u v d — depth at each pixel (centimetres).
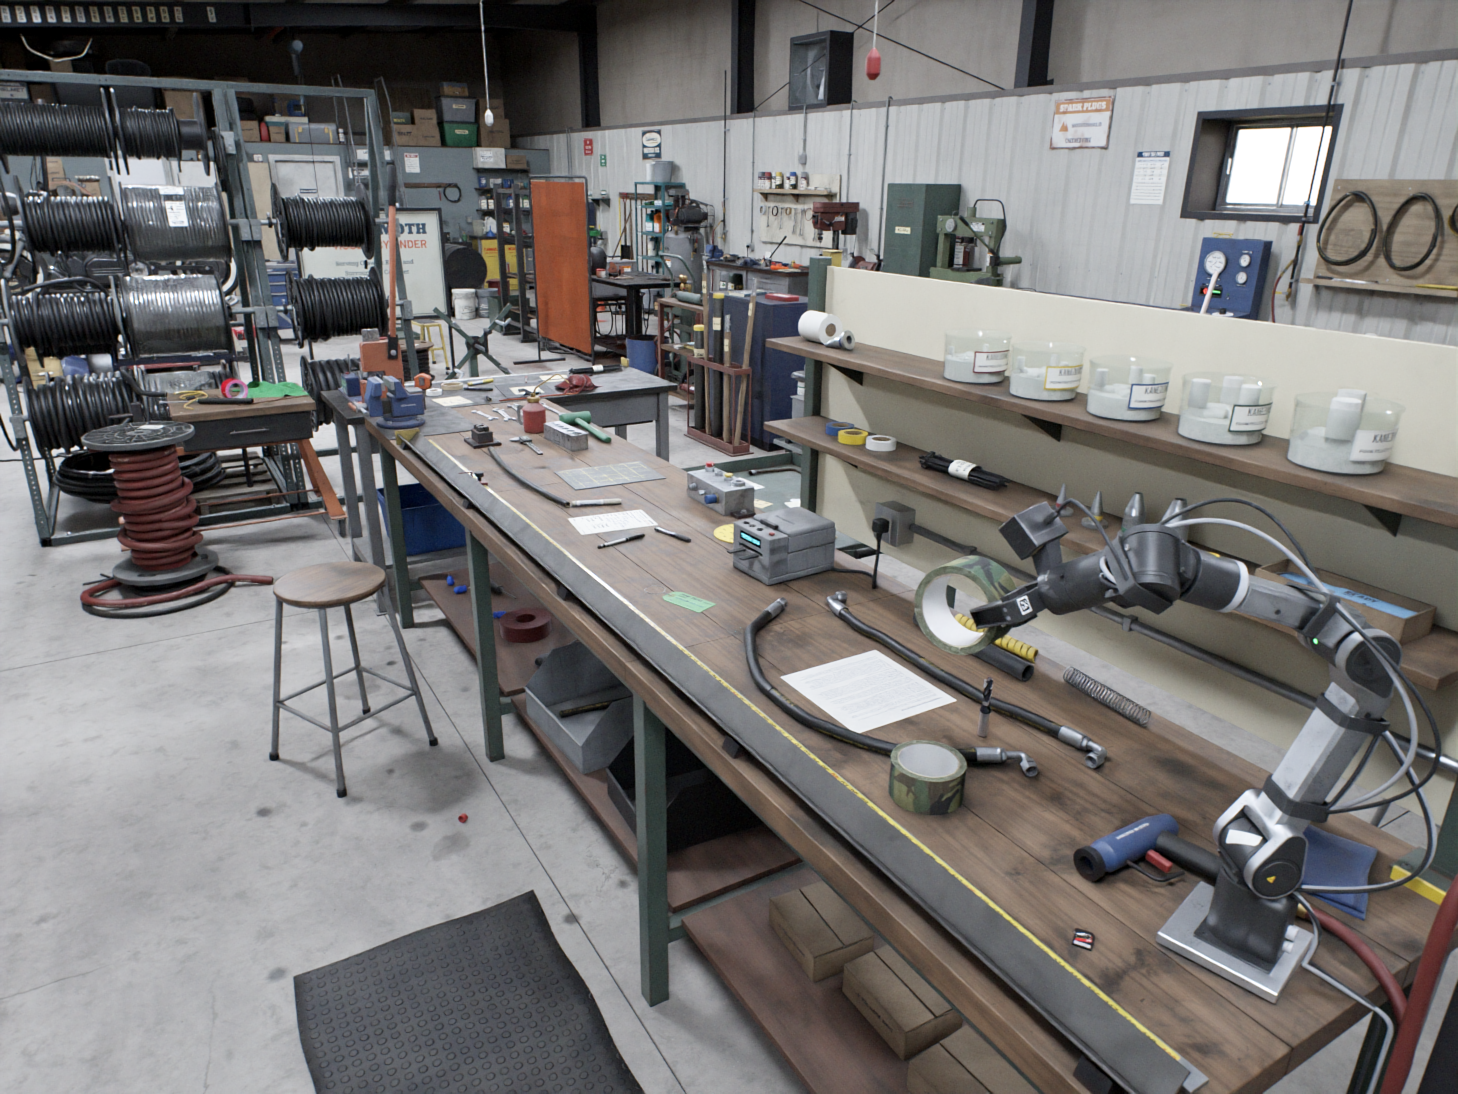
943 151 881.2
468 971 233.2
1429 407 127.6
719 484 278.2
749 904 225.6
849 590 226.3
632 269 1038.2
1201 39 692.8
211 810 292.4
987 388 177.0
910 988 193.2
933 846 139.4
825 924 210.1
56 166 1226.3
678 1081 206.9
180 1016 220.8
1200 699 164.9
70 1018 219.9
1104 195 746.6
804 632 205.0
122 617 416.4
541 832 284.4
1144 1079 101.7
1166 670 169.7
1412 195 558.1
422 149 1553.9
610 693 316.6
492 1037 215.4
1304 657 148.0
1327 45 624.7
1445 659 121.5
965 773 147.6
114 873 265.6
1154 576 99.7
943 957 119.5
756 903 225.9
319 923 248.8
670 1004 225.7
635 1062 210.8
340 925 248.2
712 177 1225.1
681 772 273.7
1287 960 117.4
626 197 1422.3
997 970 112.2
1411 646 124.8
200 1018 220.4
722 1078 207.3
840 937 206.6
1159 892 130.9
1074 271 782.4
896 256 897.5
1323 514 141.8
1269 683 151.7
